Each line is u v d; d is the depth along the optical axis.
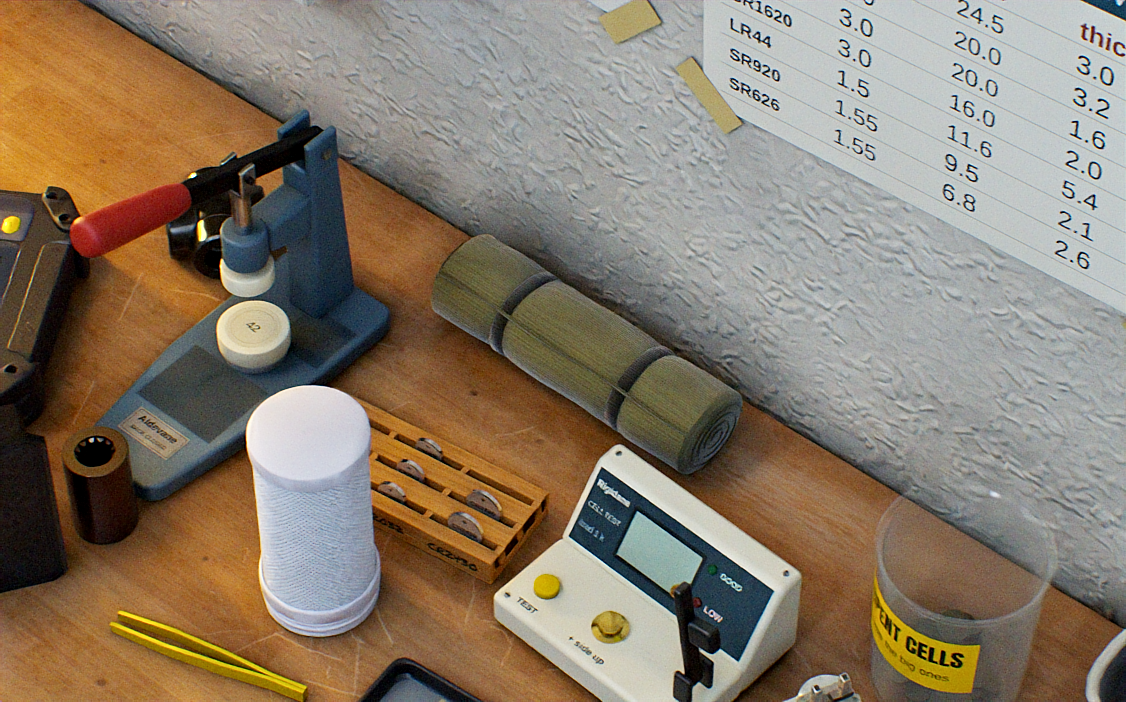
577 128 1.791
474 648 1.699
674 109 1.720
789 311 1.761
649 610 1.684
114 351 1.844
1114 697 1.669
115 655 1.692
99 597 1.719
